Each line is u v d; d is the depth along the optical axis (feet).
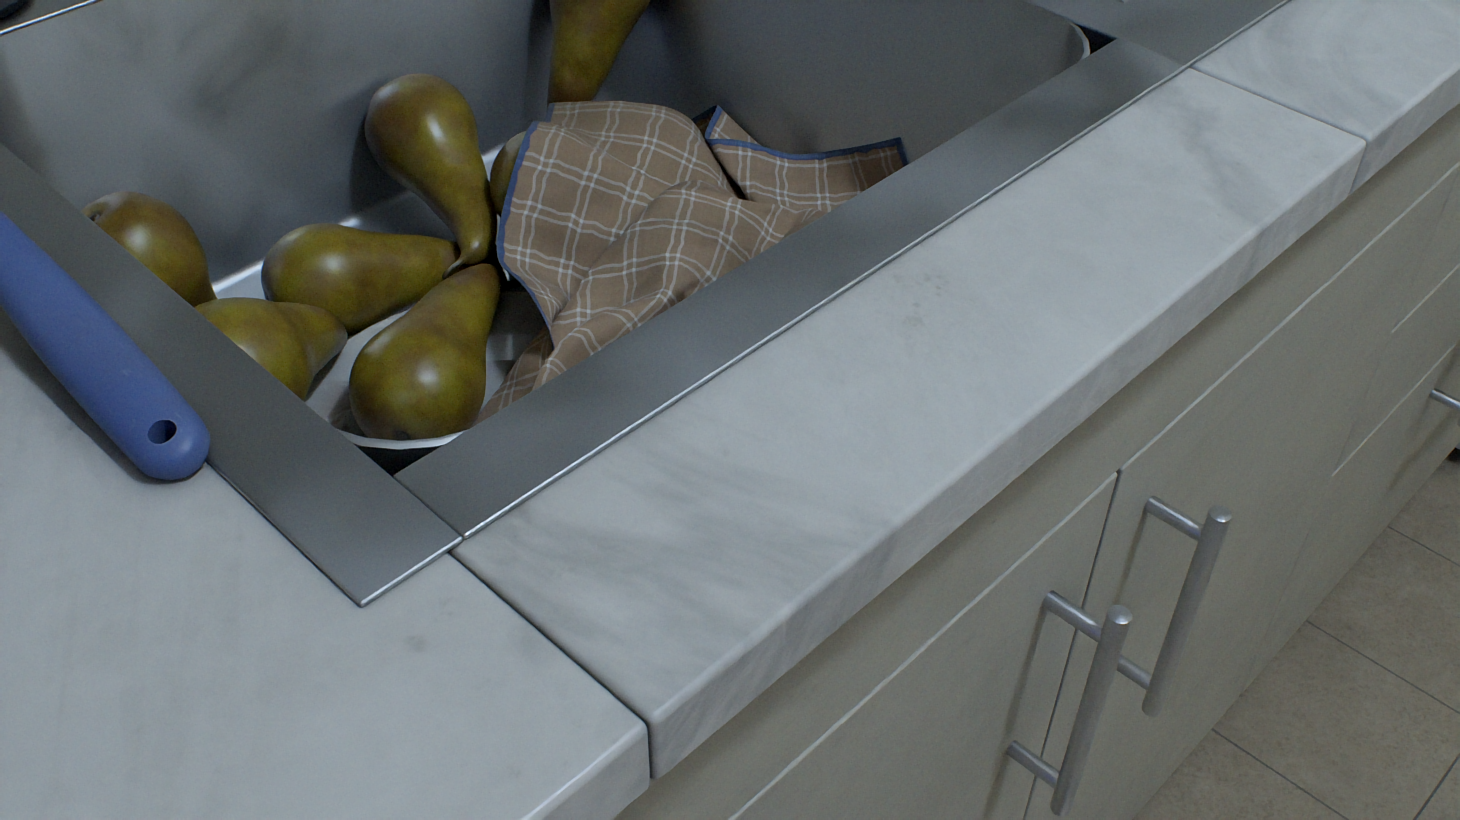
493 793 1.151
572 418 1.473
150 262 2.006
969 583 2.003
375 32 2.552
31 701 1.211
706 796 1.695
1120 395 2.083
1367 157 1.951
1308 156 1.883
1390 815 4.503
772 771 1.809
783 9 2.567
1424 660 4.964
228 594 1.302
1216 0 2.202
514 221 2.375
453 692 1.225
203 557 1.335
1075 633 2.556
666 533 1.366
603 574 1.326
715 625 1.283
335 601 1.298
